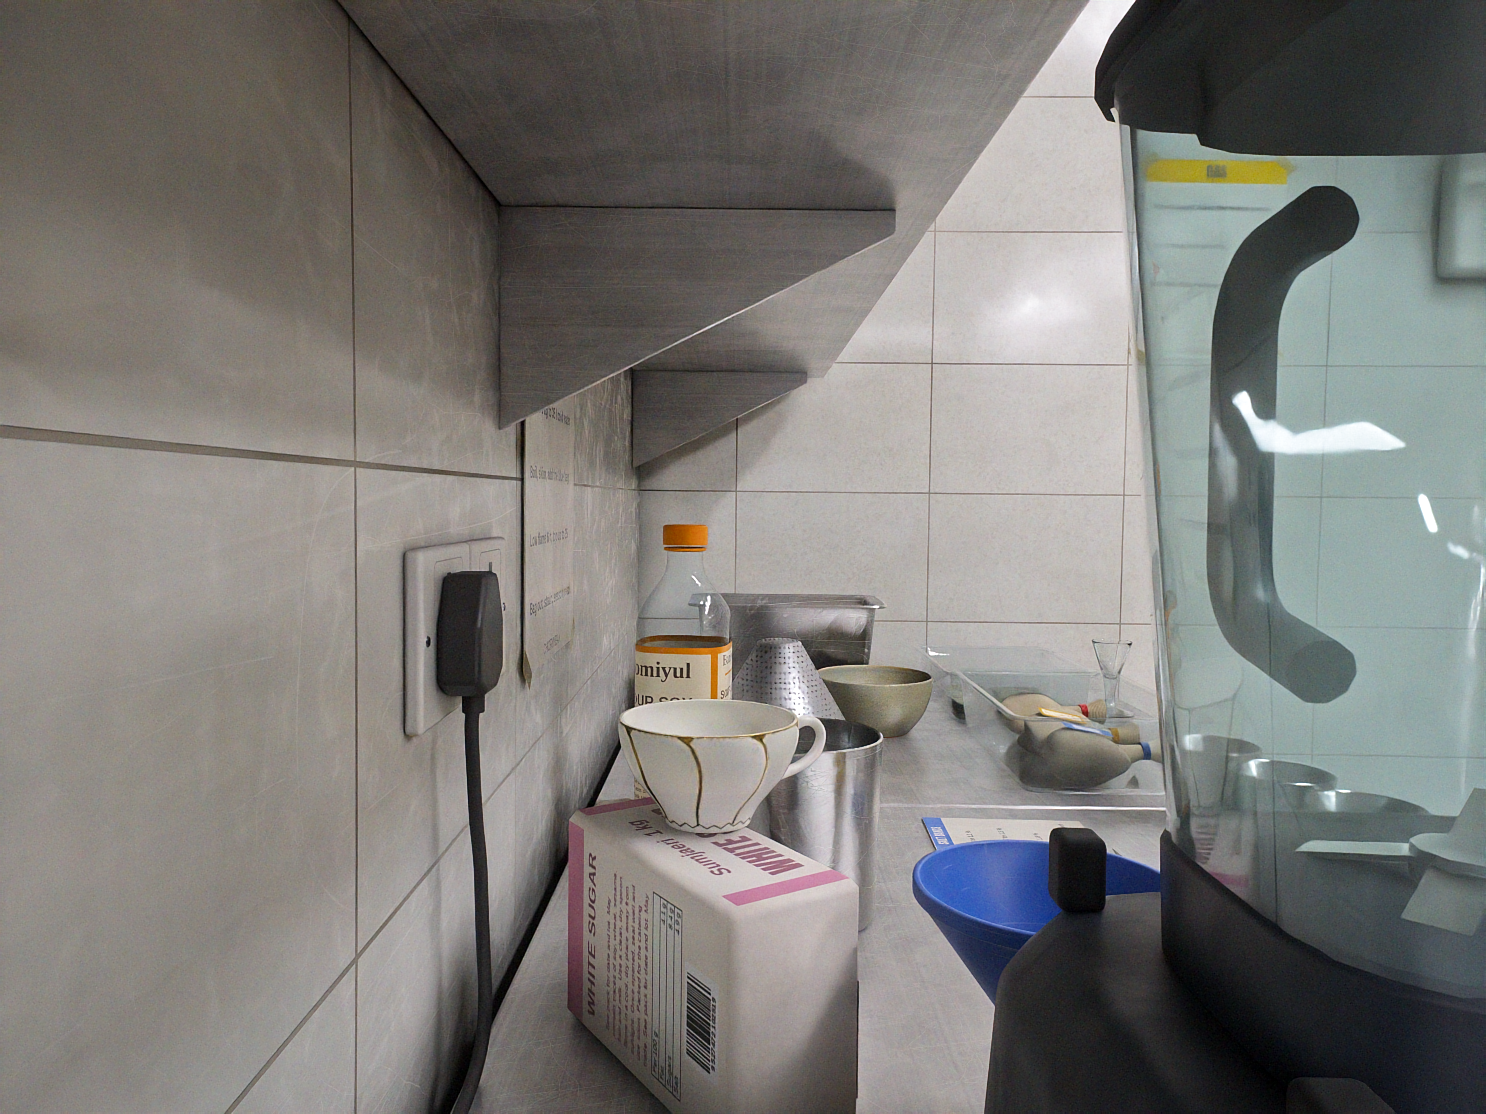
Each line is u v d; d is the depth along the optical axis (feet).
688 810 1.741
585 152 1.812
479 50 1.409
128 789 0.869
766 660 3.686
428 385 1.679
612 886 1.742
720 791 1.704
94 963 0.829
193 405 0.962
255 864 1.097
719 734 1.974
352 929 1.377
